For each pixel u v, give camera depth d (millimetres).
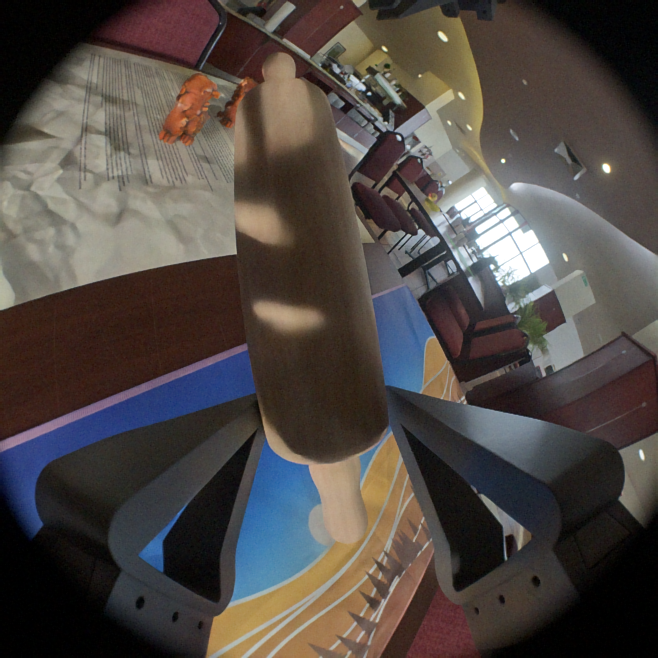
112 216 123
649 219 869
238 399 74
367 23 3425
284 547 112
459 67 2530
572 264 3878
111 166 129
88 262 102
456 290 2465
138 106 166
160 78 210
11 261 60
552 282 5921
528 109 1704
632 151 701
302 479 148
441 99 4038
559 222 3479
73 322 87
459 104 4154
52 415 62
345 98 3238
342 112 3562
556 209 3276
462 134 6191
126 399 97
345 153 3917
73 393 76
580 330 5197
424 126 7444
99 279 106
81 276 97
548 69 909
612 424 1056
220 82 338
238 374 154
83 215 104
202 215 186
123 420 91
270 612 77
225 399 140
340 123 3847
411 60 3977
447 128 7409
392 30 2977
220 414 59
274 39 1712
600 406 1127
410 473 67
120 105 146
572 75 741
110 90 138
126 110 151
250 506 115
